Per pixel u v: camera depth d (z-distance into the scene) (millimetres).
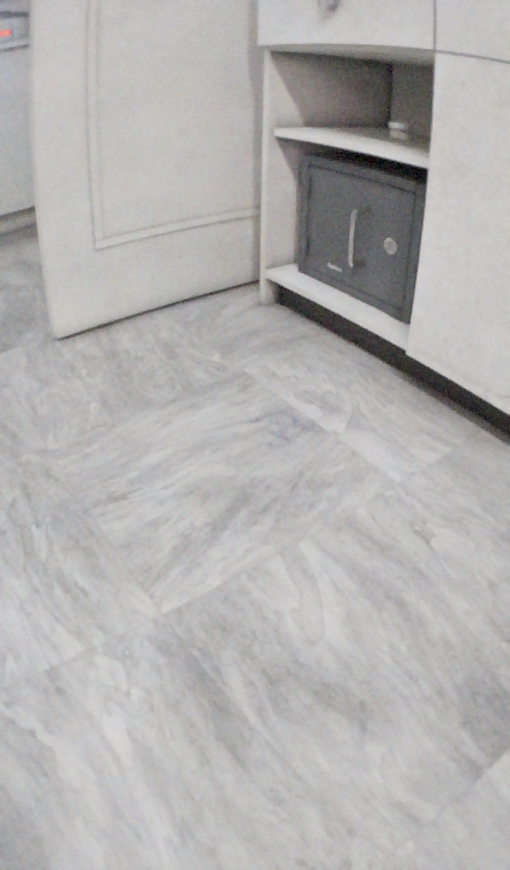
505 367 862
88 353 1200
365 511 828
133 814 449
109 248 1203
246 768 506
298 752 523
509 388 869
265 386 1098
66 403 1043
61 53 864
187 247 1330
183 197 1247
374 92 1230
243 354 1197
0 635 622
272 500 846
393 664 616
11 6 1724
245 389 1088
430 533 791
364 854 414
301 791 483
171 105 1090
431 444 960
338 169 1090
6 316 1373
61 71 891
